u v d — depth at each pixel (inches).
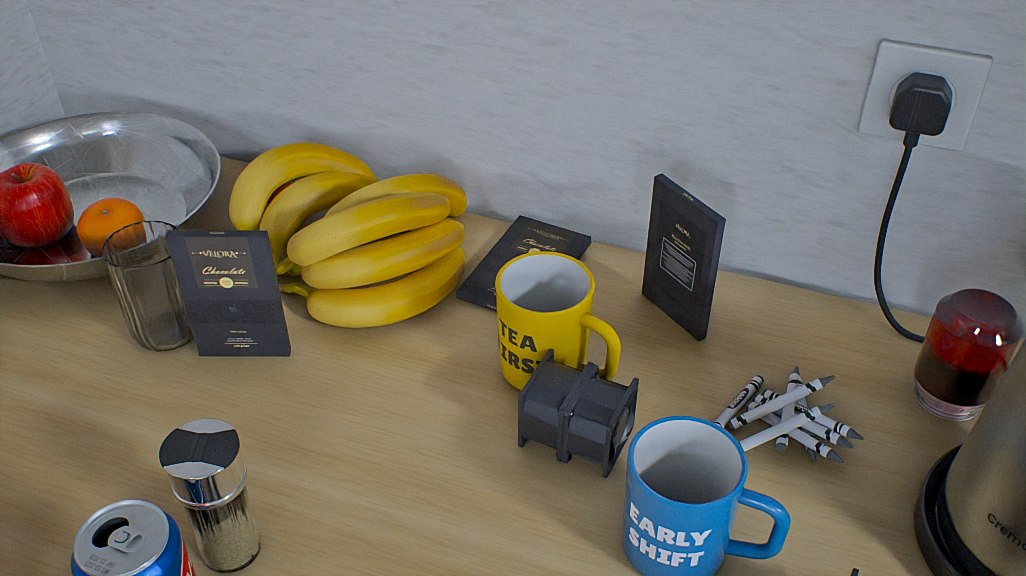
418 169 41.70
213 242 31.75
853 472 31.20
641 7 33.77
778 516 26.36
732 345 35.44
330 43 39.28
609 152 37.83
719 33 33.37
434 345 35.46
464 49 37.27
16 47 43.71
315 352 35.21
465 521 29.85
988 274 35.38
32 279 36.23
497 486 30.82
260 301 33.36
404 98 39.67
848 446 31.02
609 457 31.52
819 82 33.19
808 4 31.72
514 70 37.07
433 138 40.40
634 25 34.27
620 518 29.93
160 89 44.10
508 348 32.78
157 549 23.65
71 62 45.02
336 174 39.27
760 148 35.48
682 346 35.40
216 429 26.62
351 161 40.62
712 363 34.77
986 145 32.51
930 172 33.77
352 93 40.44
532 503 30.34
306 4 38.54
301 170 39.60
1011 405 25.48
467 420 32.83
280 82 41.42
